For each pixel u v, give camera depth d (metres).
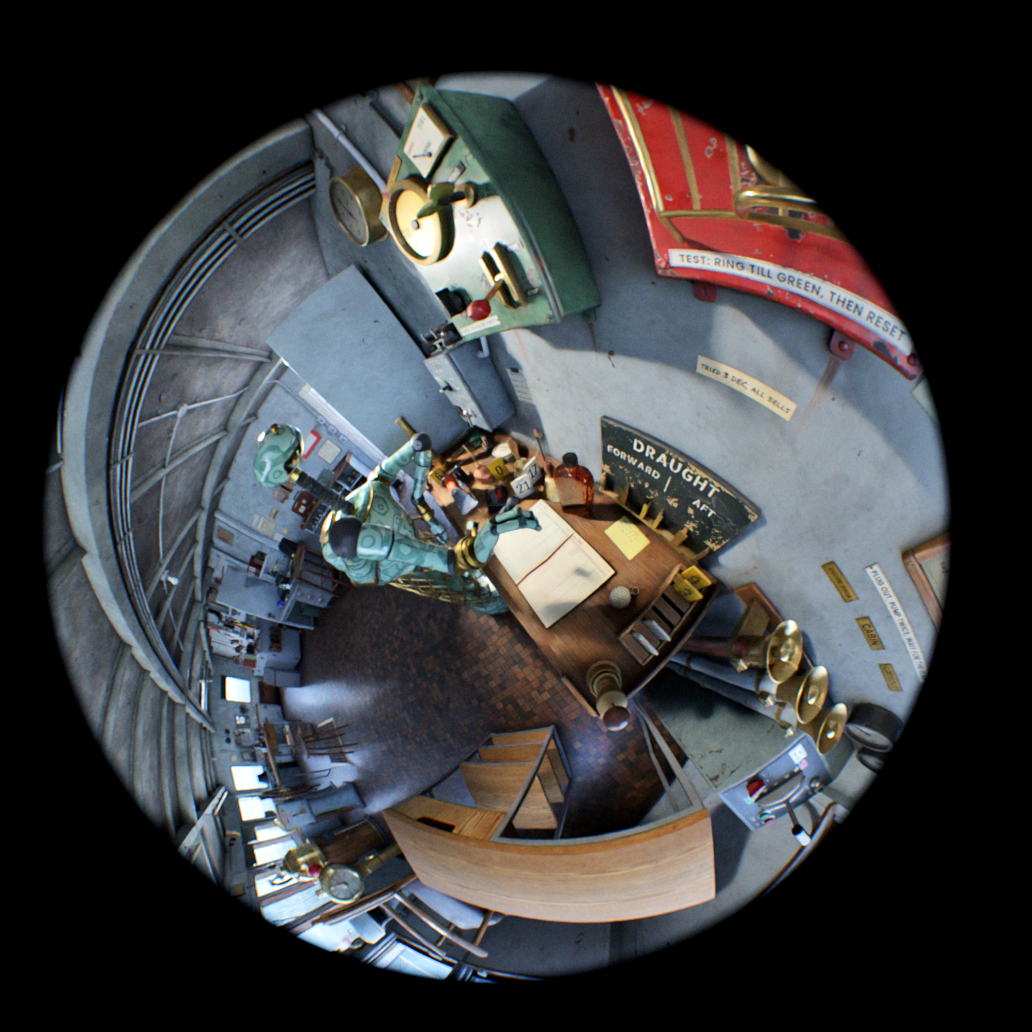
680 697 0.457
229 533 1.250
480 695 1.122
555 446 0.585
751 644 0.118
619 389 0.245
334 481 1.895
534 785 0.401
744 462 0.125
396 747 1.038
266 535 1.773
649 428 0.253
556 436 0.534
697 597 0.242
